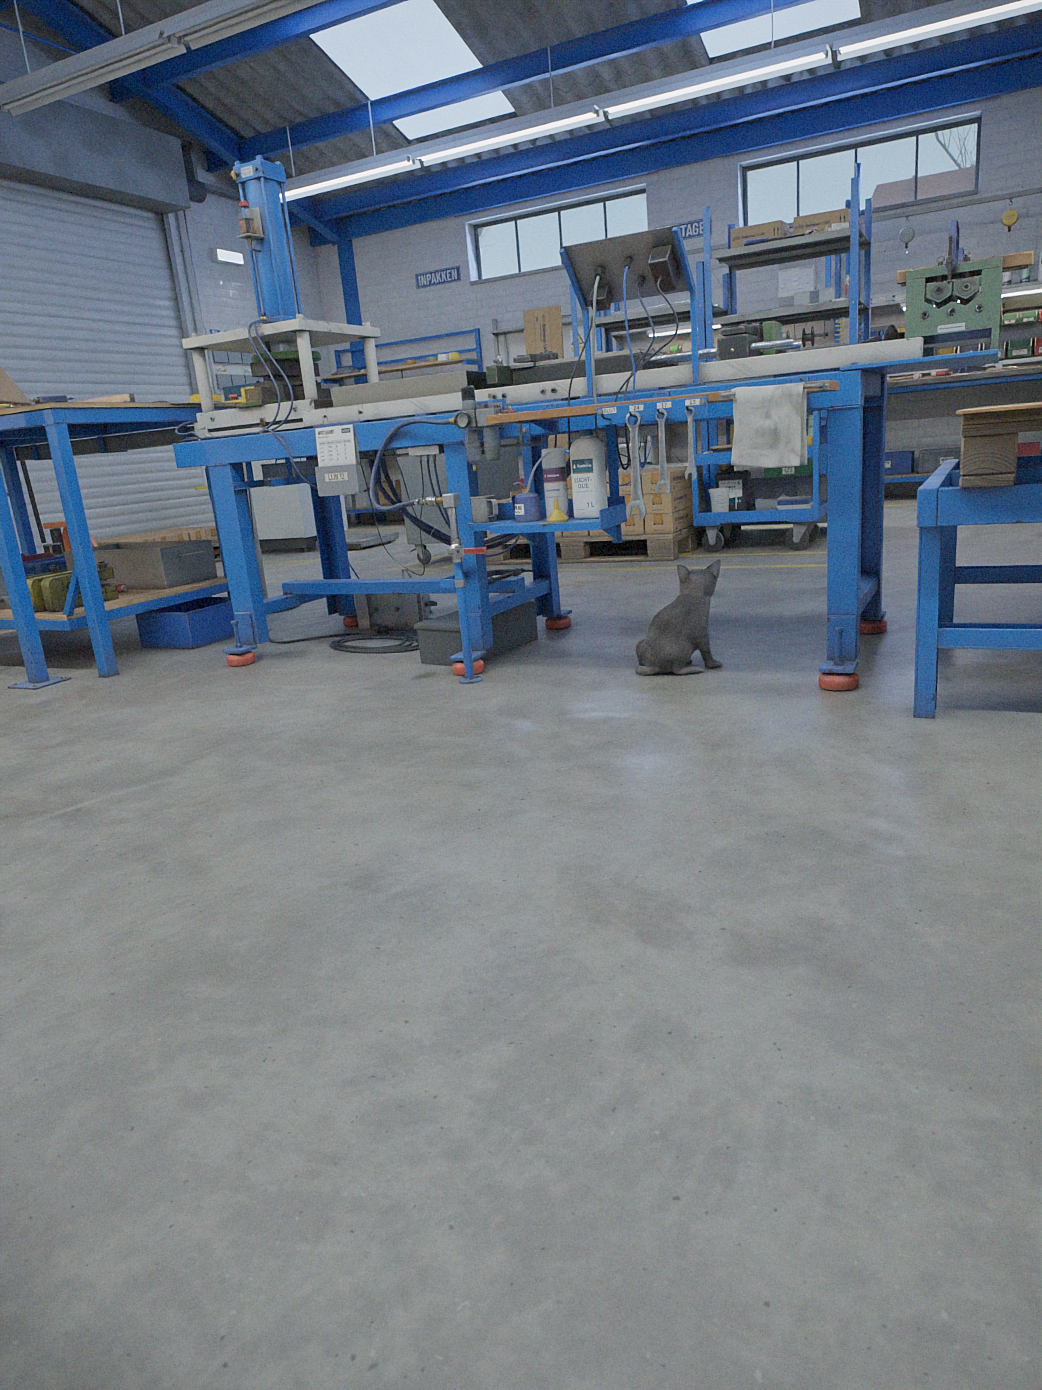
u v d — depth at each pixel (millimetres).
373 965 1285
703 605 2655
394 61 6925
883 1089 965
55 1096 1068
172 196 7450
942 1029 1050
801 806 1688
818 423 4728
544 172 8187
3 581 3826
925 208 6638
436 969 1261
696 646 2688
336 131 7554
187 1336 757
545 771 1983
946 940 1224
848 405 2261
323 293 9607
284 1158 942
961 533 5107
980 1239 782
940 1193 831
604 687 2607
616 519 2522
